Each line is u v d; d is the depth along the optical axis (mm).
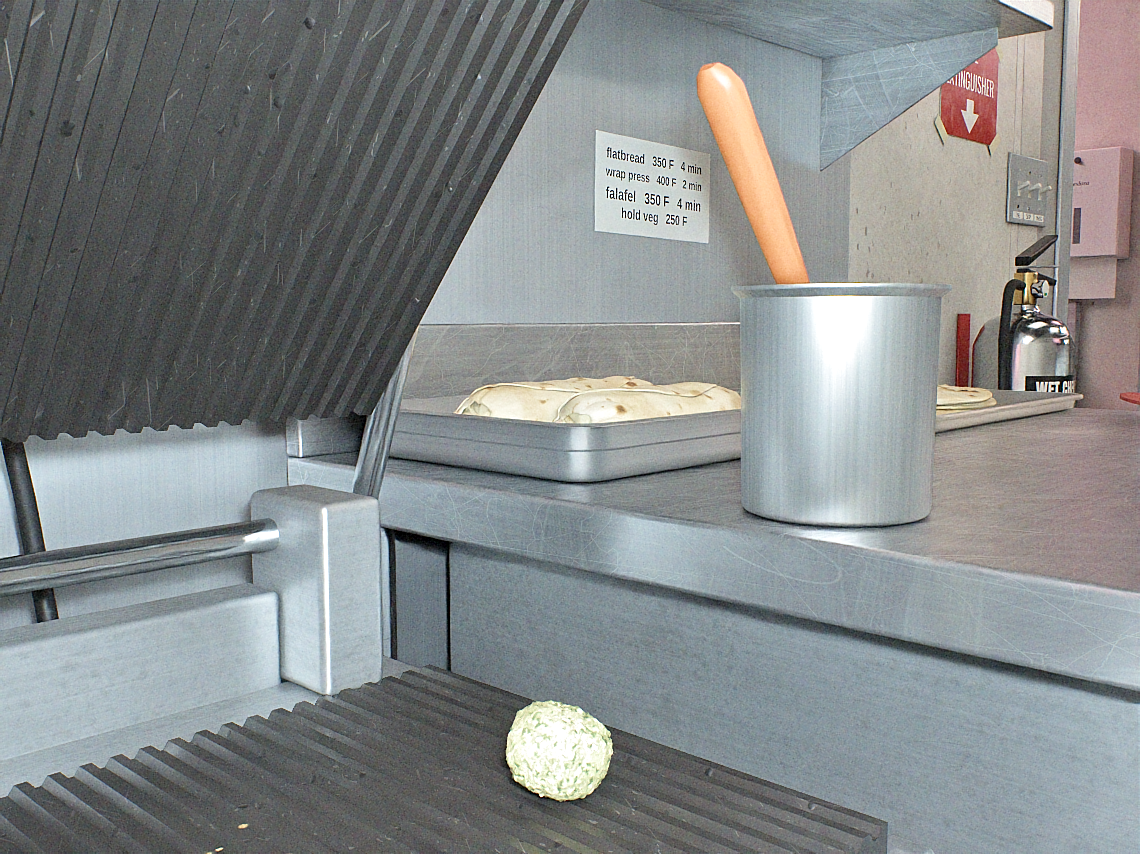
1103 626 430
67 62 359
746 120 497
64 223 402
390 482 747
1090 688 518
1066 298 2032
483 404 830
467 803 410
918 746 581
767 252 539
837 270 1450
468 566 829
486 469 748
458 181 499
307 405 555
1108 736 514
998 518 573
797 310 543
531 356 992
